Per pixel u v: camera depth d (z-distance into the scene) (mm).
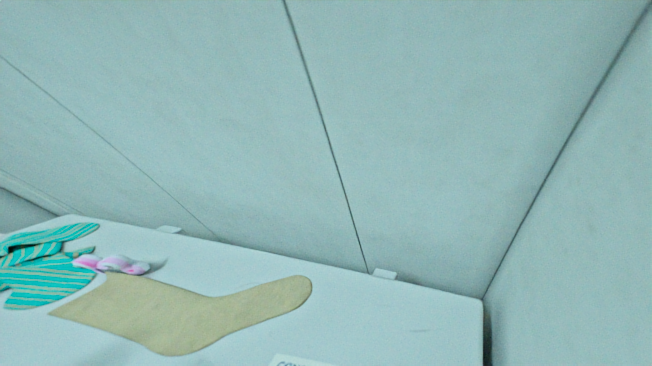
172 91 384
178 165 523
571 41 218
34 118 544
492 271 485
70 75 427
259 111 360
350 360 339
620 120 189
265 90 332
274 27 276
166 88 384
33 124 561
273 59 300
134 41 346
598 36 213
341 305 407
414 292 421
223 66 328
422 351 344
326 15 254
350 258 618
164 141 478
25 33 396
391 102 292
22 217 911
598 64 224
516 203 347
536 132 272
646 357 128
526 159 297
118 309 421
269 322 390
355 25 251
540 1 208
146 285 455
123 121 470
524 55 230
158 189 626
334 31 260
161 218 756
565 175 256
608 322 154
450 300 406
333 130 345
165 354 360
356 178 400
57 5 348
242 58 312
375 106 301
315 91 312
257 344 364
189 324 391
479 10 219
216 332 379
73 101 470
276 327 382
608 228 171
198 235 783
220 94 360
